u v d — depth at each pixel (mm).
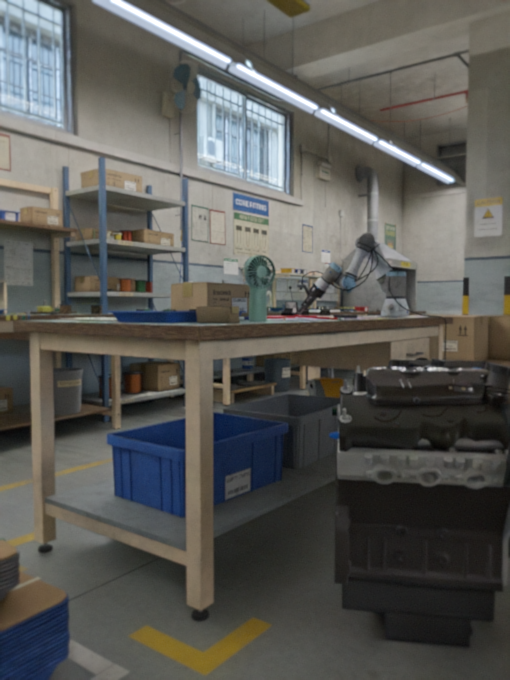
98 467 2879
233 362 5842
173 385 4602
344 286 2729
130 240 4291
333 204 7334
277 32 5516
